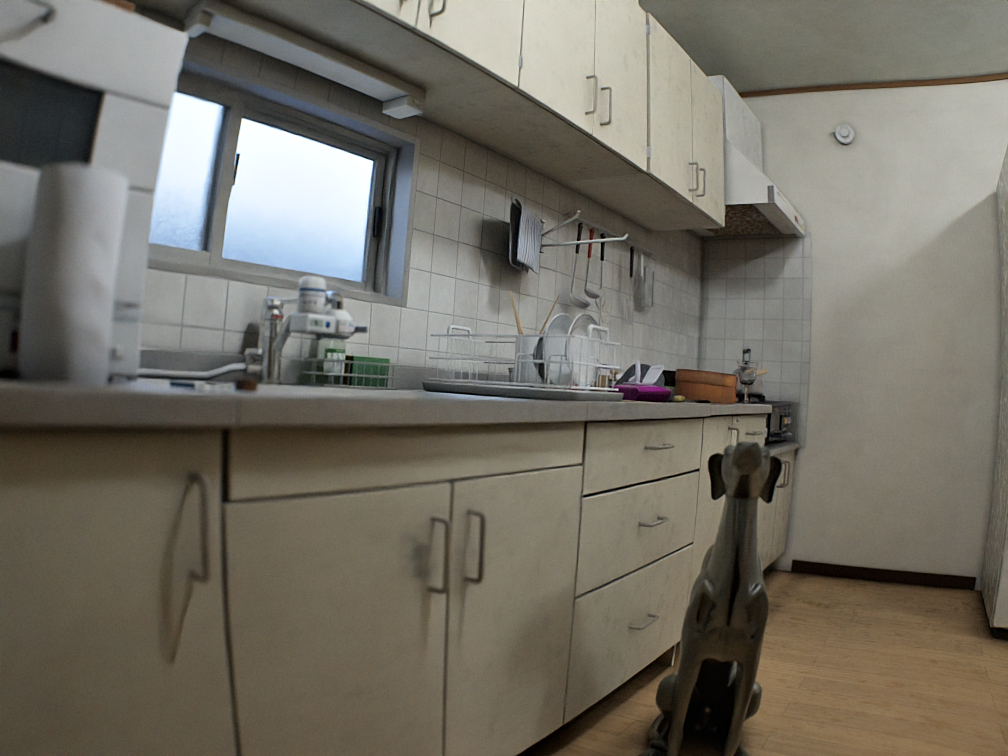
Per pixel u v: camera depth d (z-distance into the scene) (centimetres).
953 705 158.5
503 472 122.9
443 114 180.0
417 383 185.0
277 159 157.5
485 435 118.2
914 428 293.8
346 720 91.9
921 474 290.1
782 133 337.5
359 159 180.0
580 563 147.7
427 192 186.5
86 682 59.4
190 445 72.4
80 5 71.1
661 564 186.3
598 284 268.0
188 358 128.1
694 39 296.1
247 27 119.1
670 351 330.0
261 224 155.4
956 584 273.3
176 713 68.4
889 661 195.8
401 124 176.4
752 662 132.4
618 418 154.5
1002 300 260.3
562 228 244.9
